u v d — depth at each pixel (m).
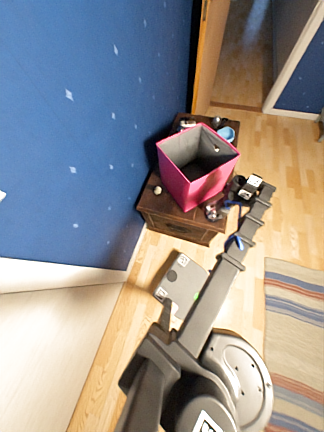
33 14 0.264
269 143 1.706
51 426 0.649
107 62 0.450
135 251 1.156
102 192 0.585
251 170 1.543
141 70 0.638
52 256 0.431
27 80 0.279
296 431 0.766
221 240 1.230
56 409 0.654
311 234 1.221
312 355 0.892
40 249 0.389
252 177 0.426
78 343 0.696
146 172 0.996
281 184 1.450
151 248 1.224
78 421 0.816
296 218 1.288
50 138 0.344
